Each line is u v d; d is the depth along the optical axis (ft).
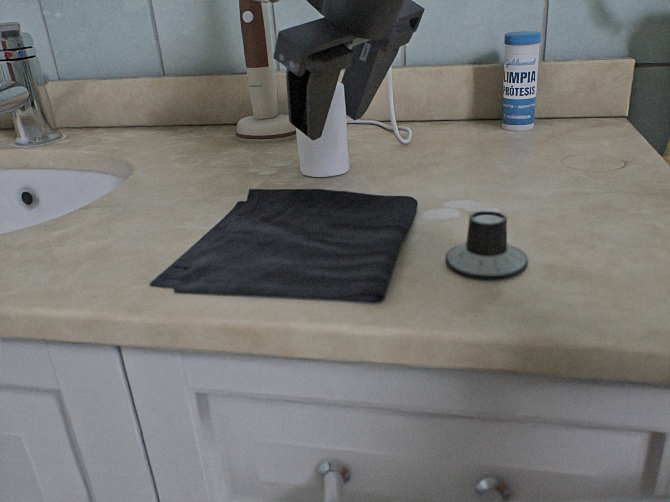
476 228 1.122
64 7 2.445
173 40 2.407
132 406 1.296
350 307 1.060
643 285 1.058
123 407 1.293
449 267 1.160
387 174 1.723
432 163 1.788
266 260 1.224
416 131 2.144
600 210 1.377
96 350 1.238
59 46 2.521
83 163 2.246
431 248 1.256
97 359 1.248
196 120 2.466
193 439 1.289
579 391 1.038
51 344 1.258
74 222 1.545
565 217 1.354
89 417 1.329
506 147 1.885
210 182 1.771
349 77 1.696
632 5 2.020
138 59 2.471
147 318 1.084
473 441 1.152
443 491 1.206
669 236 1.229
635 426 1.046
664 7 2.003
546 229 1.302
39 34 2.517
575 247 1.213
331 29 1.428
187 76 2.402
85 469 1.412
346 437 1.210
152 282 1.194
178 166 1.948
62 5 2.443
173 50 2.424
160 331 1.085
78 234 1.467
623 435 1.087
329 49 1.433
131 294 1.162
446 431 1.161
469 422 1.147
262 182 1.736
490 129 2.098
